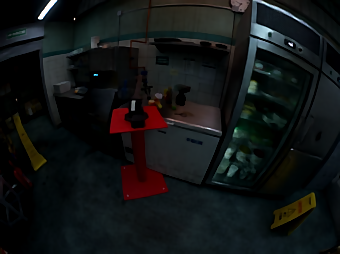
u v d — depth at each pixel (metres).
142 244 0.780
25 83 1.890
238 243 0.764
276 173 0.961
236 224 0.968
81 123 1.945
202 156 1.191
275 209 1.028
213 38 1.189
